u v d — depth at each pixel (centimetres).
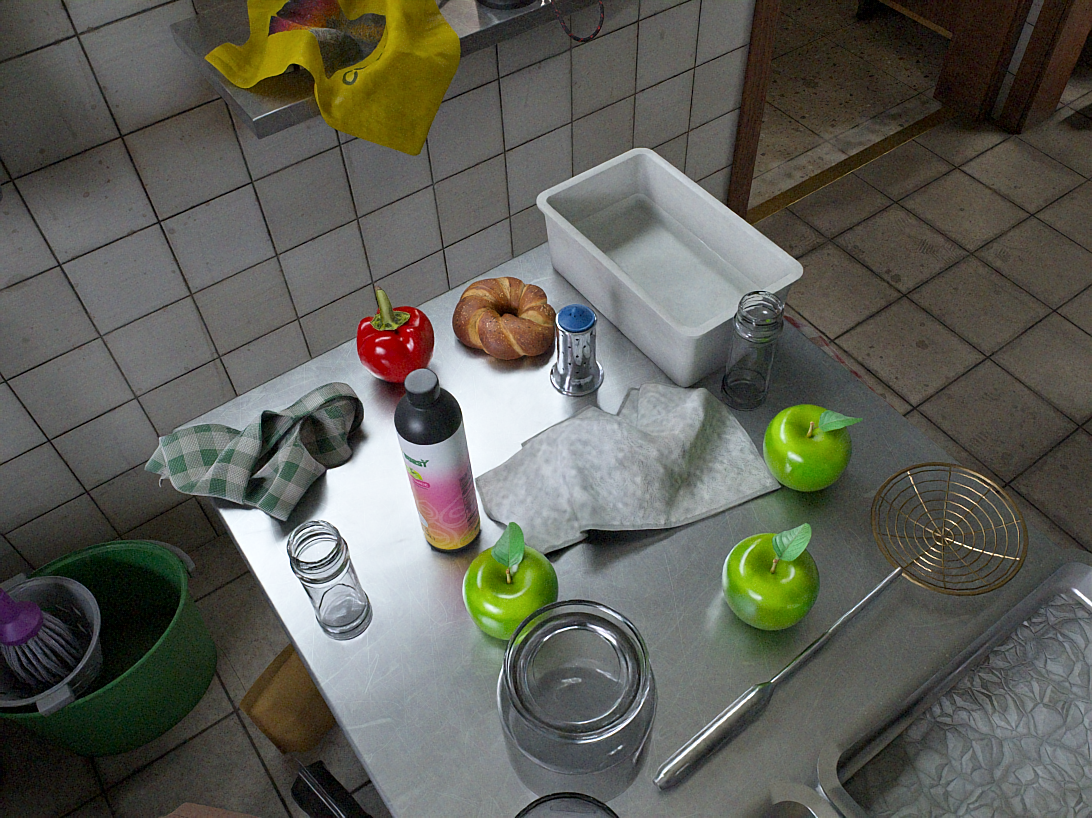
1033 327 220.5
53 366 142.7
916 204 249.0
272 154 141.9
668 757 72.8
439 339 101.0
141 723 158.7
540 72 162.8
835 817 63.5
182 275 146.2
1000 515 83.1
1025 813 68.8
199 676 166.3
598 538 85.2
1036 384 209.7
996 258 235.3
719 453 90.2
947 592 78.6
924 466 86.1
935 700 74.5
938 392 209.1
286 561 84.7
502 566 76.6
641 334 96.4
